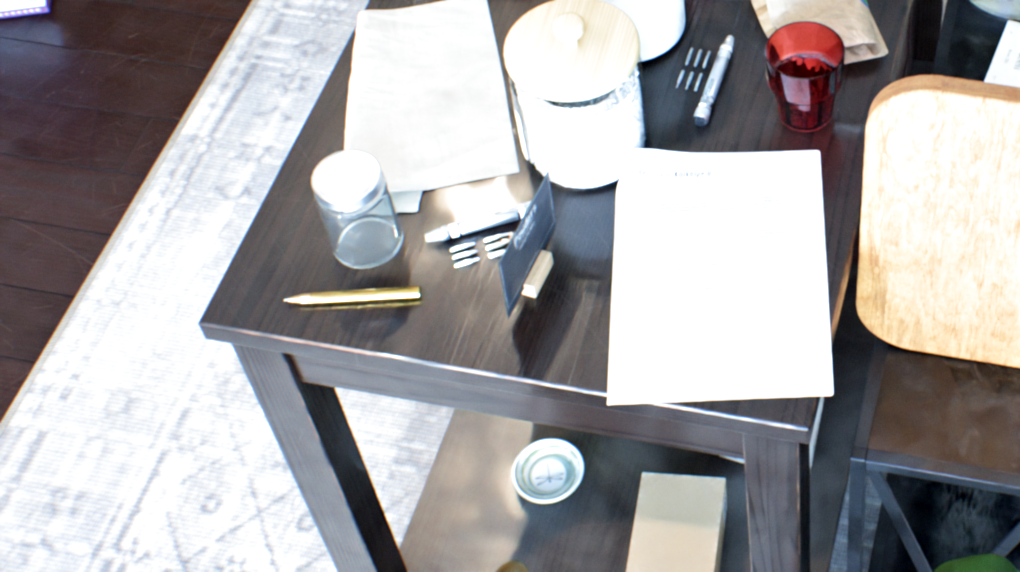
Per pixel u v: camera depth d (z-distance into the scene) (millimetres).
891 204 1620
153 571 2389
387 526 1999
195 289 2706
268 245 1657
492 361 1573
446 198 1699
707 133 1760
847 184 1718
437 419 2557
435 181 1710
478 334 1593
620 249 1659
